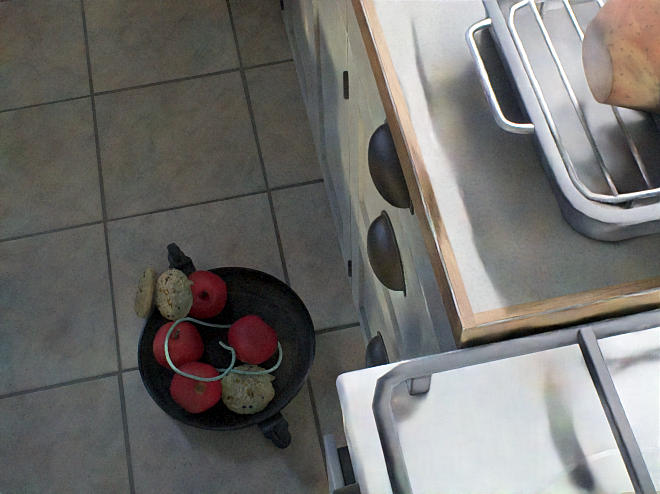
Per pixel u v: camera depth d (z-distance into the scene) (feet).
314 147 6.002
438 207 2.194
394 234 3.141
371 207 3.802
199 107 6.200
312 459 4.969
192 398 4.908
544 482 1.925
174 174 5.929
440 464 1.950
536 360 2.061
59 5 6.702
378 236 3.181
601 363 1.902
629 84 1.987
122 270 5.585
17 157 6.032
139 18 6.618
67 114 6.197
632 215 1.921
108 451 5.027
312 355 5.115
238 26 6.555
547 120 2.203
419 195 2.231
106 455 5.016
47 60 6.441
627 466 1.818
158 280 5.239
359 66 3.204
